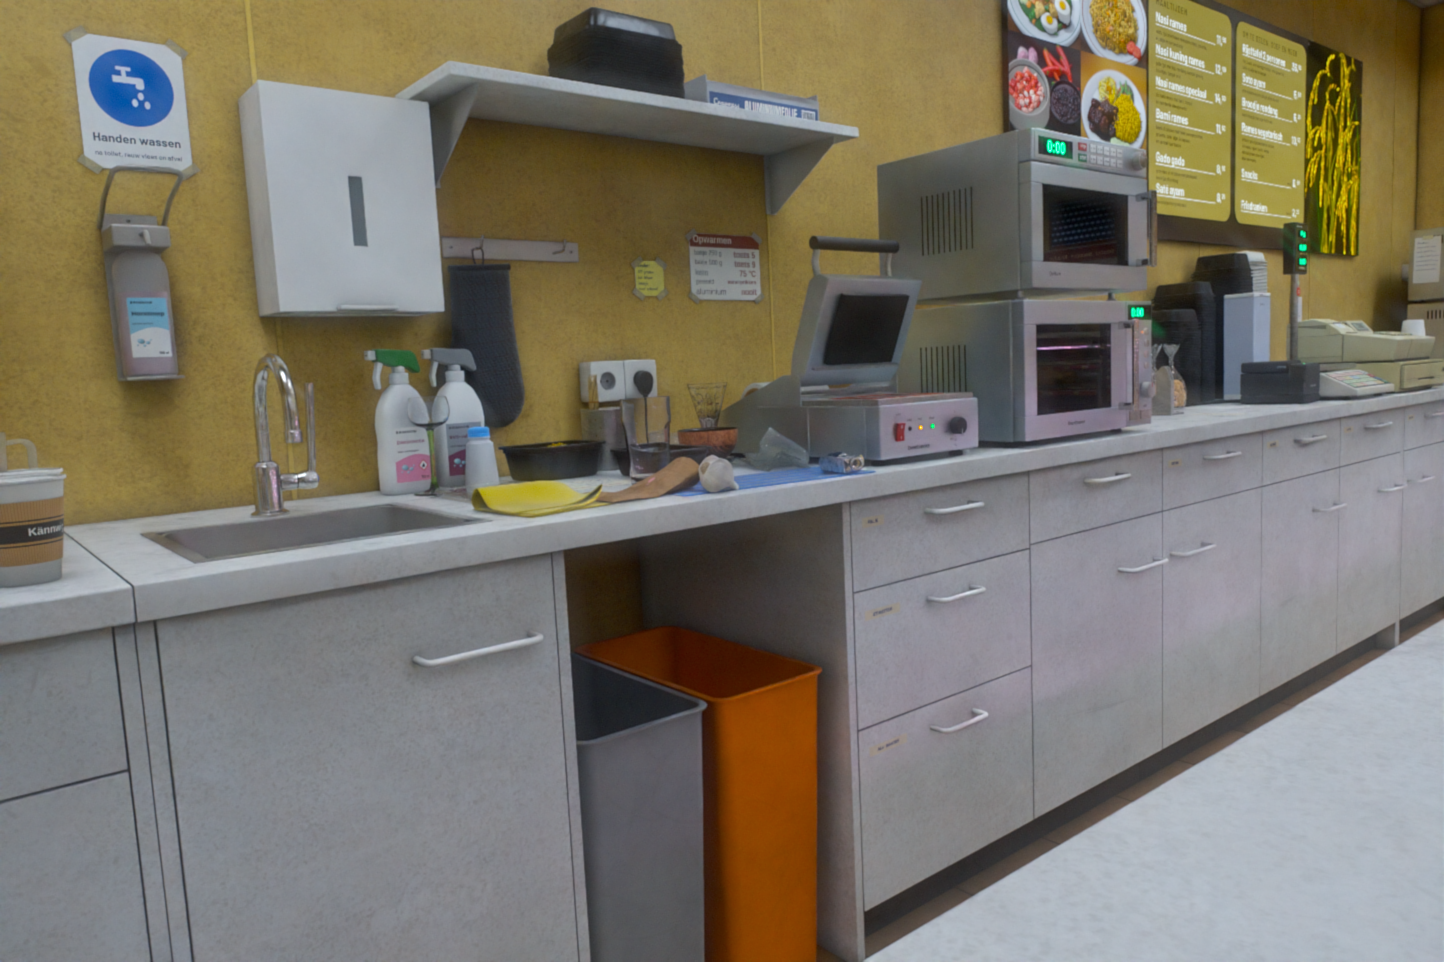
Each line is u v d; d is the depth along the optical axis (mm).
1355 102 4569
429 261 1762
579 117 1965
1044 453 2050
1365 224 4784
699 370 2311
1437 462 3686
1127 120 3363
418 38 1856
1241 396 3217
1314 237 4367
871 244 2017
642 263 2192
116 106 1560
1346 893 346
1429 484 3643
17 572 1052
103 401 1573
